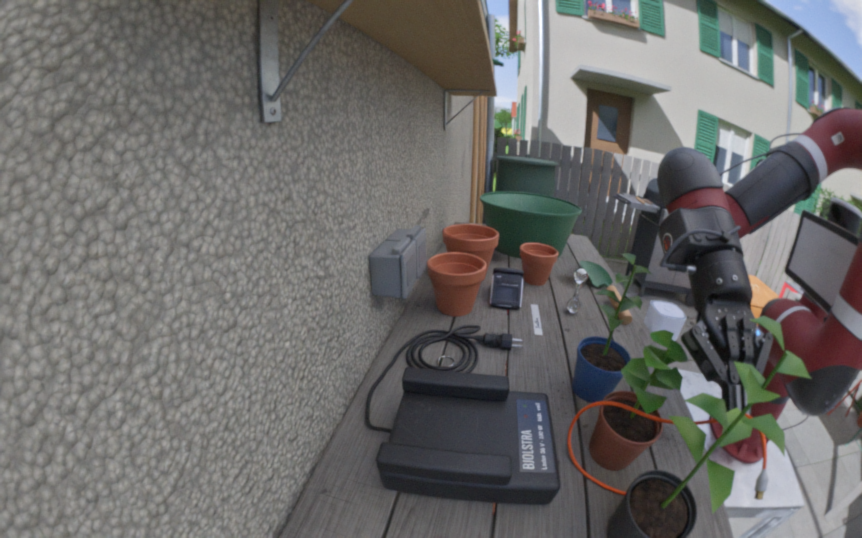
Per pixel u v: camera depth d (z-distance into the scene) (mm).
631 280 351
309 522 293
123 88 89
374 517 305
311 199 314
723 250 227
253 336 254
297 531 282
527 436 342
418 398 400
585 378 428
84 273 99
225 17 131
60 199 75
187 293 178
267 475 277
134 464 130
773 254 2323
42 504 57
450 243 738
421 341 579
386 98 452
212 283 200
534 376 501
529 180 2482
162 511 145
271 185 247
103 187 100
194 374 188
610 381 404
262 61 180
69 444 85
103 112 83
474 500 312
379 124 447
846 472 557
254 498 254
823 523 452
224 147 183
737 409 177
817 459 769
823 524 448
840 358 174
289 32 201
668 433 370
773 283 2344
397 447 308
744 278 209
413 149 642
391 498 327
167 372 164
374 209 488
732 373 204
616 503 295
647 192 2373
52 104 51
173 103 127
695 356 236
